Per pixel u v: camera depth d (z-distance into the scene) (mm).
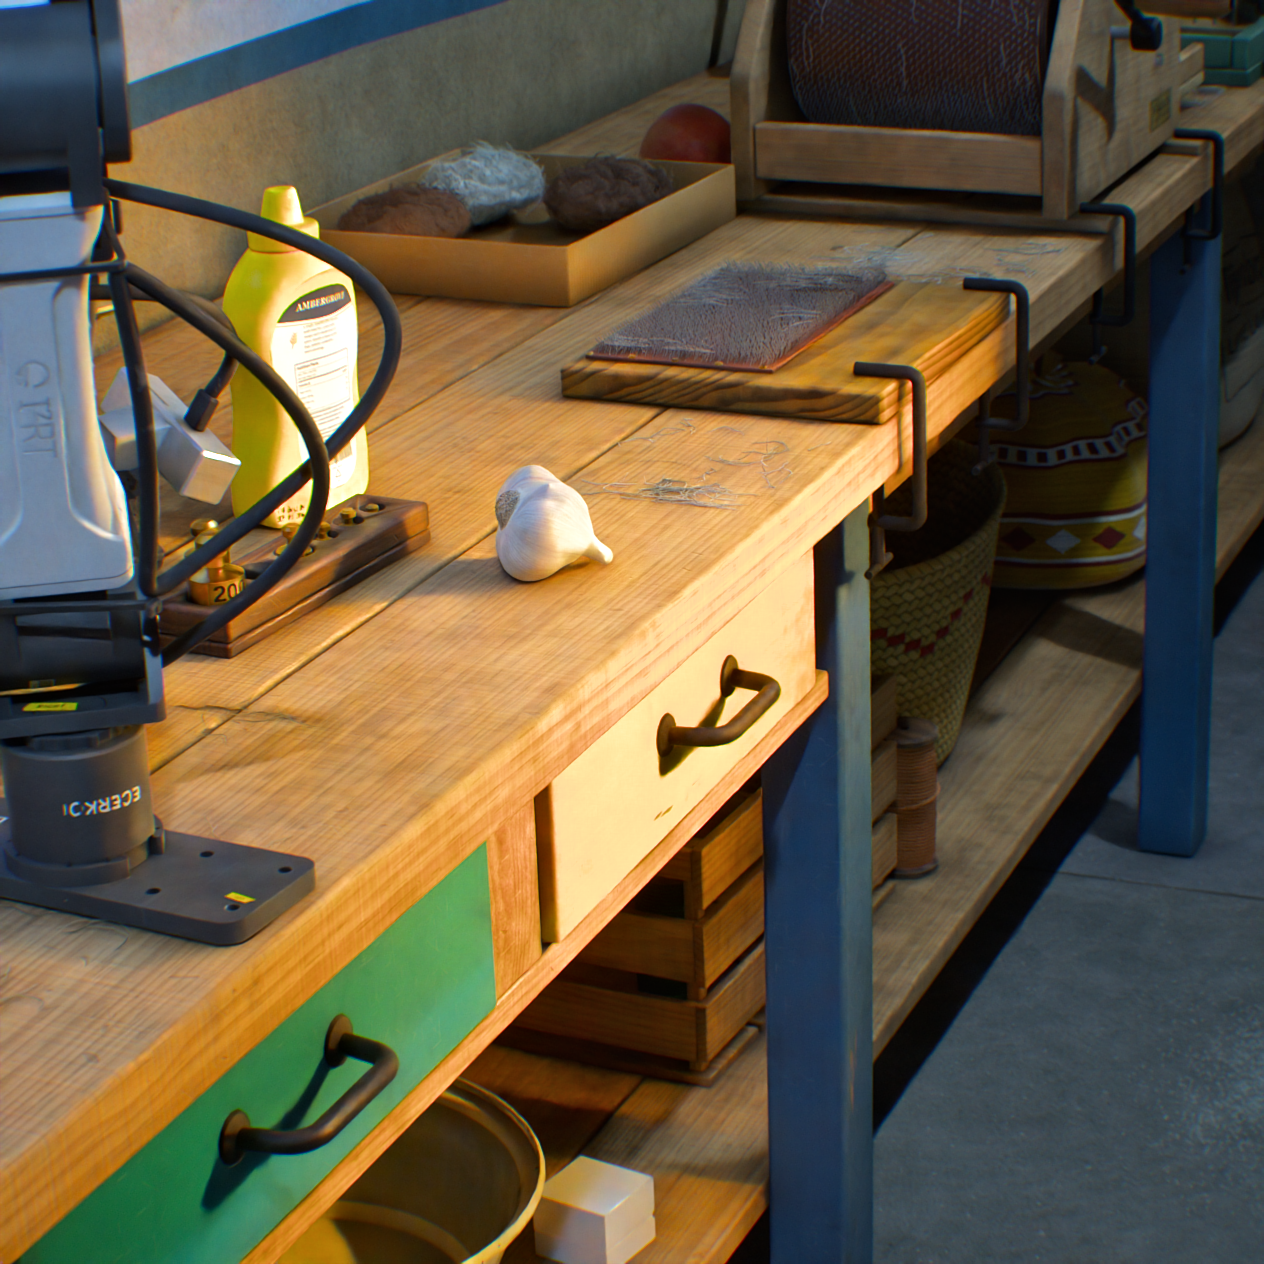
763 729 1881
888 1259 2418
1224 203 3726
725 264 2304
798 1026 2102
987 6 2374
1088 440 3248
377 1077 1358
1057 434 3239
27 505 1211
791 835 2053
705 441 1877
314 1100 1385
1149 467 2979
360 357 2094
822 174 2423
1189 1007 2800
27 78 1082
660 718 1723
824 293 2088
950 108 2432
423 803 1373
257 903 1254
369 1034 1429
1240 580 3884
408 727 1459
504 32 2707
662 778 1736
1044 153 2341
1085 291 2314
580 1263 2057
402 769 1411
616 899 1708
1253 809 3214
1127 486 3238
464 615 1602
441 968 1494
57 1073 1143
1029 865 3108
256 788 1396
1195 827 3096
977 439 3247
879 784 2533
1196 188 2630
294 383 1721
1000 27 2372
